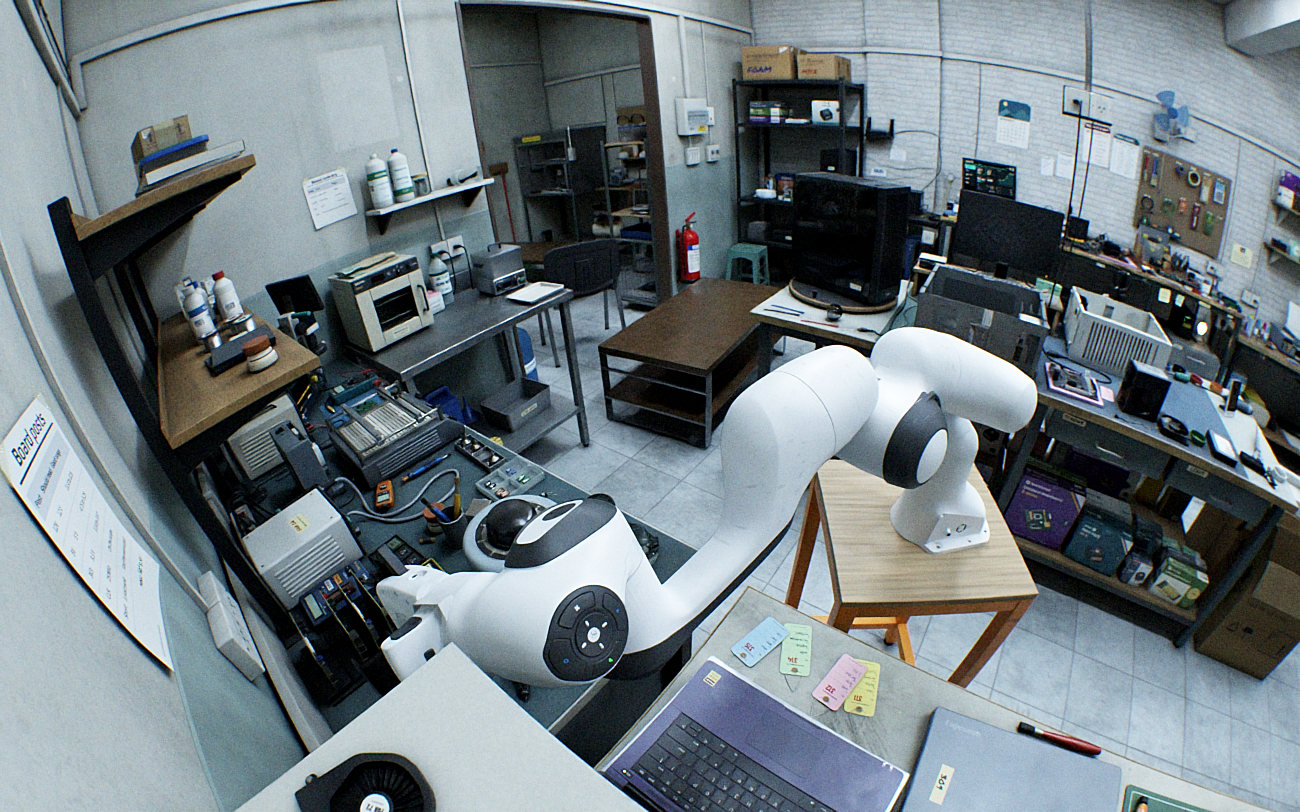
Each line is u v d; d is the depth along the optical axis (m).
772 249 4.393
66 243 0.360
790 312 1.764
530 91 4.923
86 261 0.393
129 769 0.163
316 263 1.732
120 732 0.179
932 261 1.706
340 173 1.662
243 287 1.535
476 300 2.131
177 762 0.222
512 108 4.853
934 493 0.796
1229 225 1.430
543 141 4.754
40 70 0.396
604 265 3.000
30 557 0.178
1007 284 1.400
